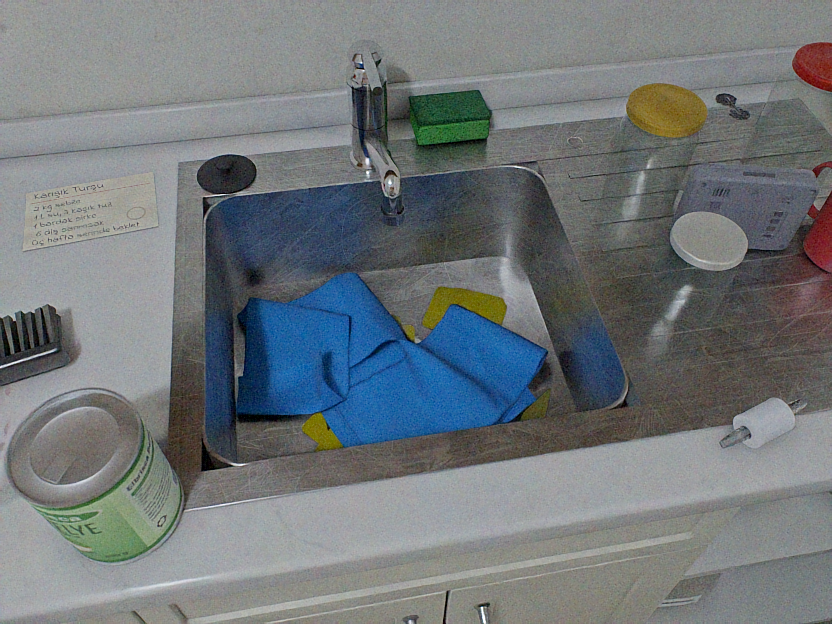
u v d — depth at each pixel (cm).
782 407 67.6
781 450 68.7
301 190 90.7
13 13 81.4
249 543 62.6
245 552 62.1
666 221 87.5
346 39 90.8
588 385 85.0
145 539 60.1
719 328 77.4
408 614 82.4
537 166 95.5
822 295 80.5
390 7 88.6
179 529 63.3
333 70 93.8
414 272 104.2
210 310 81.5
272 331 95.0
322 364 88.7
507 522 64.0
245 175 90.9
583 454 68.3
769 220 81.0
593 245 84.8
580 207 88.8
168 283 80.8
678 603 131.6
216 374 79.9
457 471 67.0
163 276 81.4
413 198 95.0
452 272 104.3
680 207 82.5
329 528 63.5
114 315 77.9
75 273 81.6
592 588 89.6
